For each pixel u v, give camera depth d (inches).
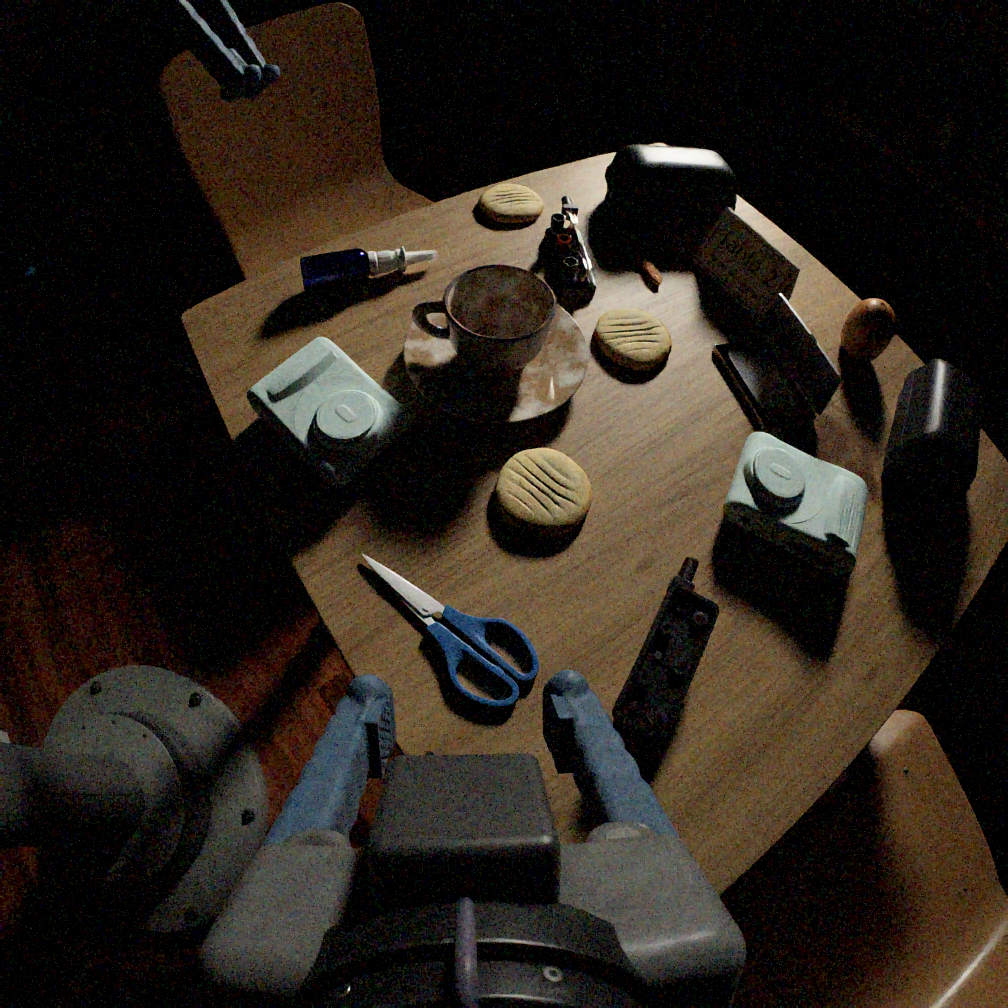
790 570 15.80
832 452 17.83
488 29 71.32
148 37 36.22
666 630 13.42
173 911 30.07
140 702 36.71
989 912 19.50
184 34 11.71
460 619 14.24
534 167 72.08
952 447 14.90
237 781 35.22
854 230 46.80
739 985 31.96
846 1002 18.15
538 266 20.54
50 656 38.71
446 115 78.35
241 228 35.22
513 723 13.46
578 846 4.26
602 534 15.87
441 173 69.96
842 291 21.98
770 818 12.64
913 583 15.90
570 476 16.00
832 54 51.79
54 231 63.55
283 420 15.18
